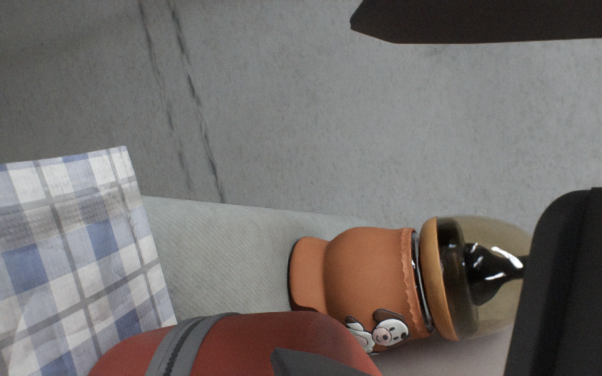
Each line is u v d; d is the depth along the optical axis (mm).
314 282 332
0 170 152
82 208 180
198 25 752
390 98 694
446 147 684
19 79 854
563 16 97
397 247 324
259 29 728
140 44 782
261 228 315
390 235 336
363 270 319
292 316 154
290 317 153
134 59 789
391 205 717
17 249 153
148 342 160
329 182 737
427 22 110
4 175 153
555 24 100
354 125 713
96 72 811
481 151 673
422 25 112
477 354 337
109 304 183
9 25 841
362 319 317
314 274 334
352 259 324
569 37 104
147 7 769
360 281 317
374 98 700
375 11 111
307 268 336
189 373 141
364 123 709
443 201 697
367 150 714
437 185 696
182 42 763
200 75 764
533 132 652
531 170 660
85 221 180
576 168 645
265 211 337
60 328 162
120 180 201
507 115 657
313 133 731
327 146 729
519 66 644
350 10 689
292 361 110
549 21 100
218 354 144
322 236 420
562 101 637
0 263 147
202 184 793
